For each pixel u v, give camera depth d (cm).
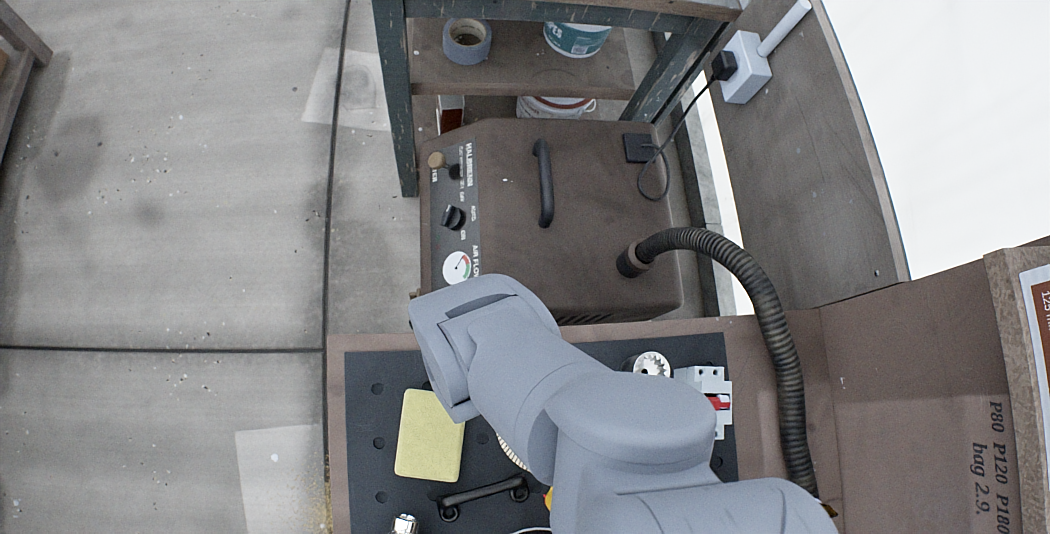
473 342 30.4
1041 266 25.1
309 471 125.5
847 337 56.5
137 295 130.4
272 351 133.5
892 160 86.0
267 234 141.3
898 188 85.0
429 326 33.0
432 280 92.2
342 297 139.7
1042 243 31.6
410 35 145.9
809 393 58.6
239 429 125.5
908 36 78.4
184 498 117.7
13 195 131.0
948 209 73.6
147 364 125.8
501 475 50.9
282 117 151.9
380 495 48.9
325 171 149.1
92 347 124.4
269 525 119.7
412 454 48.2
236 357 130.6
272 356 132.3
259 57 156.8
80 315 125.7
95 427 118.2
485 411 26.9
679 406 18.8
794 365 54.4
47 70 144.4
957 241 72.0
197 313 132.1
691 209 159.9
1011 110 59.5
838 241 58.1
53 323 123.5
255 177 145.4
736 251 58.7
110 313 127.6
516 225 88.6
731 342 58.9
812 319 61.4
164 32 154.8
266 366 131.3
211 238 138.4
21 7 149.8
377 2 72.8
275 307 136.1
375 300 140.8
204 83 151.5
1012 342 24.0
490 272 86.3
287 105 153.3
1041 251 25.4
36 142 137.0
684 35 85.9
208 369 128.4
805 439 53.5
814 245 62.7
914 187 81.1
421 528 48.3
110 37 151.5
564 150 94.0
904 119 82.0
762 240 74.8
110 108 144.3
